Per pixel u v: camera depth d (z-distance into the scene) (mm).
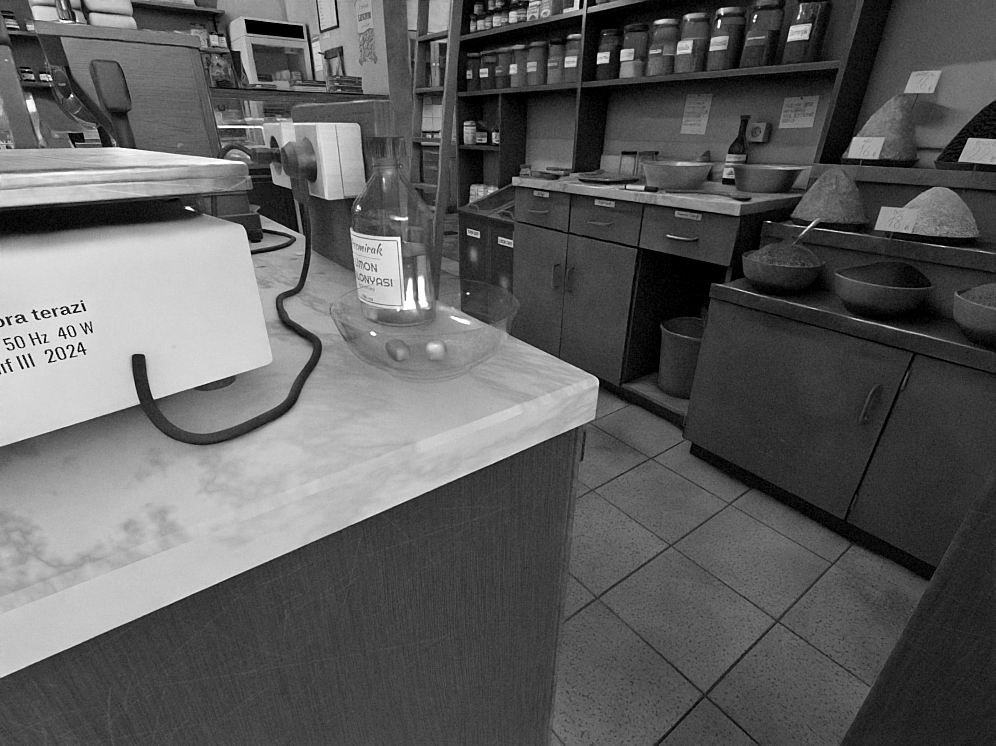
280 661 276
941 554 1244
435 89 2708
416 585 321
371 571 293
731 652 1133
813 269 1382
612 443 1880
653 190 1763
